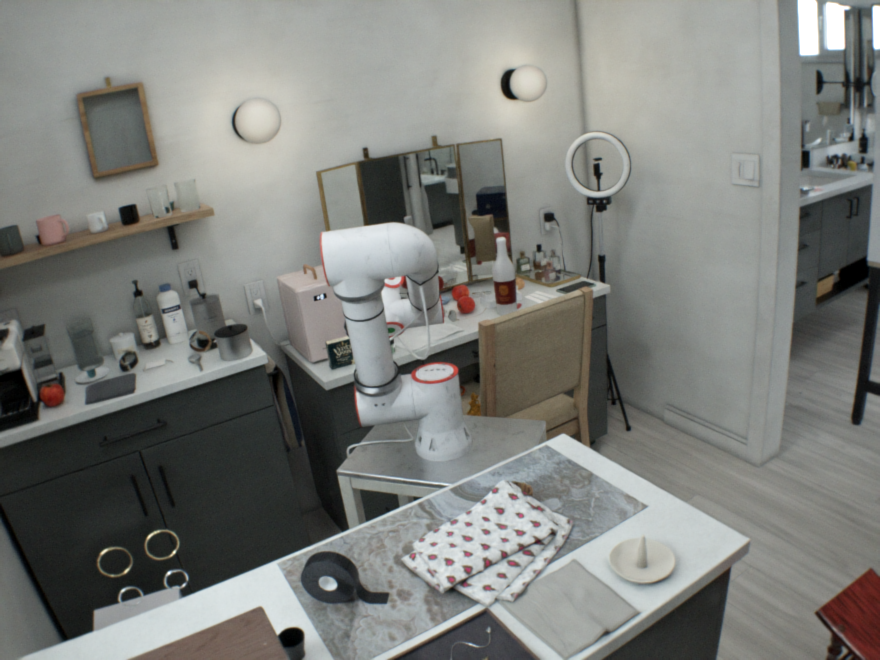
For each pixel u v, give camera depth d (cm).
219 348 188.8
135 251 204.8
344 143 232.3
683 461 263.7
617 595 88.6
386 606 93.1
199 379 182.2
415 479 154.8
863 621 122.9
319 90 222.4
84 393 178.6
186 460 188.0
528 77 246.0
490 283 274.3
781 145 205.4
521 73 247.1
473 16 244.7
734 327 246.0
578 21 269.5
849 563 192.1
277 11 207.5
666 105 243.7
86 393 177.2
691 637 96.3
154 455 182.5
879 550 194.1
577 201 295.1
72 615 179.8
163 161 202.1
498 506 105.7
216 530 198.6
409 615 90.8
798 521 216.6
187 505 191.5
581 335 209.6
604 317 259.5
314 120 224.4
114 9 181.5
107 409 170.5
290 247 232.1
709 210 241.1
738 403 253.9
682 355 274.6
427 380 156.5
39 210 186.0
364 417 157.4
